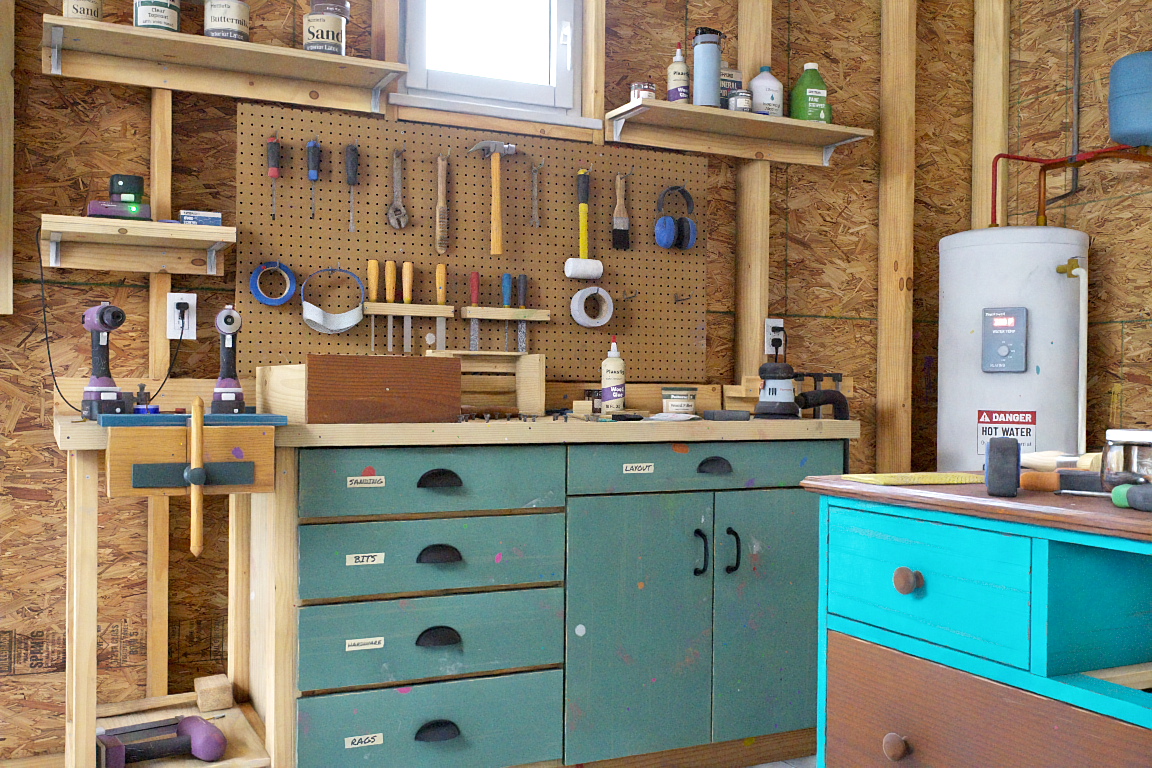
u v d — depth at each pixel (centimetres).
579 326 328.9
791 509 285.5
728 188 370.9
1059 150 387.4
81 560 214.1
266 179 288.8
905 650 140.2
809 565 288.2
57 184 282.2
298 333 292.8
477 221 314.5
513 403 313.3
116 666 289.5
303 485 230.8
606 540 262.1
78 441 210.0
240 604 276.8
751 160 364.1
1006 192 407.4
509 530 251.2
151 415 216.4
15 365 278.4
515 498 251.8
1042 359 345.3
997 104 407.5
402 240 305.0
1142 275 358.2
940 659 134.8
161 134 279.7
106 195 287.2
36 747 281.4
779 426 280.9
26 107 278.9
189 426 212.7
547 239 324.1
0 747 277.9
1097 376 373.1
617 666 263.7
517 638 252.3
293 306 292.2
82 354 285.1
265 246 288.9
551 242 324.6
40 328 280.8
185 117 295.5
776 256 379.8
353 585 235.6
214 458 213.3
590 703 260.7
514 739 252.3
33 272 280.0
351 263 298.8
